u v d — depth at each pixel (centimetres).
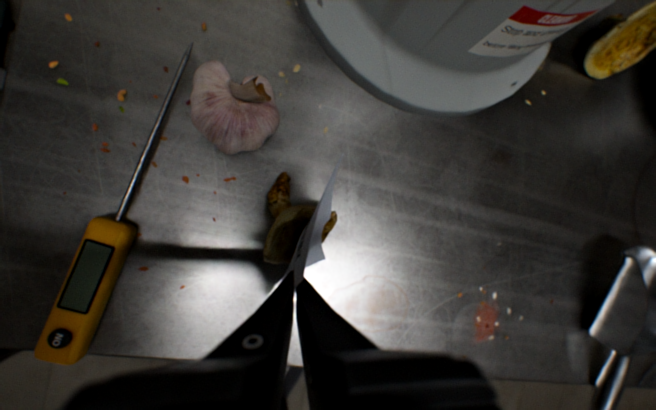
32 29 16.5
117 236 16.7
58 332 16.0
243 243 20.1
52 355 16.2
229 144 16.9
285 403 94.6
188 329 19.4
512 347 27.0
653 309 27.9
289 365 21.4
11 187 16.6
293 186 20.9
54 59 16.8
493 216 25.7
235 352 6.7
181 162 18.9
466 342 25.6
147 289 18.7
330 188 14.5
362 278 22.6
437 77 20.5
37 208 17.0
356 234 22.3
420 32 17.3
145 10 17.9
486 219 25.5
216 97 15.7
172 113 18.6
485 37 16.5
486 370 26.3
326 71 21.1
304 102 20.8
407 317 23.9
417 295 24.0
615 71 27.6
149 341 18.9
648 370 32.4
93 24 17.3
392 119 22.7
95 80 17.4
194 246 19.3
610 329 26.6
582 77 27.7
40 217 17.0
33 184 16.8
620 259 30.3
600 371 29.1
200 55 18.9
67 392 92.2
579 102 27.8
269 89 17.3
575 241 28.5
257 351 6.8
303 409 113.3
